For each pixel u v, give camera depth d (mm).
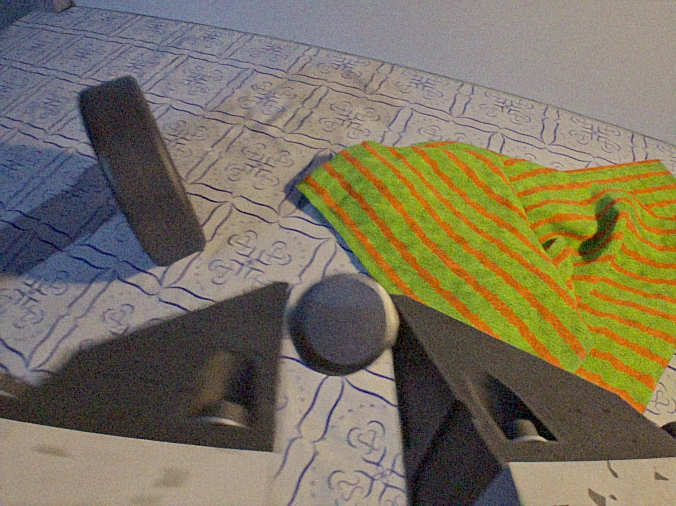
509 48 472
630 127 474
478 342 81
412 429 78
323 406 293
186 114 493
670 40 382
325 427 284
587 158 445
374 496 258
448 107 497
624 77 434
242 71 547
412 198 360
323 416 289
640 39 397
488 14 452
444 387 64
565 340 282
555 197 379
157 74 549
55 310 337
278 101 505
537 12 427
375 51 552
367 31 534
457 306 316
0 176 437
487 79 514
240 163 440
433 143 416
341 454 274
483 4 446
